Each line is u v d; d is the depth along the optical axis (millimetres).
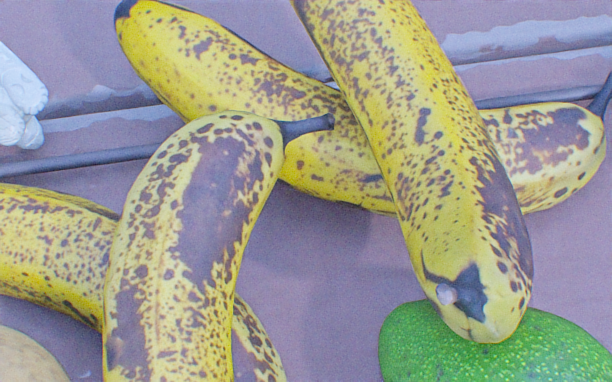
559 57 616
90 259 523
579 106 578
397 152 505
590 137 566
